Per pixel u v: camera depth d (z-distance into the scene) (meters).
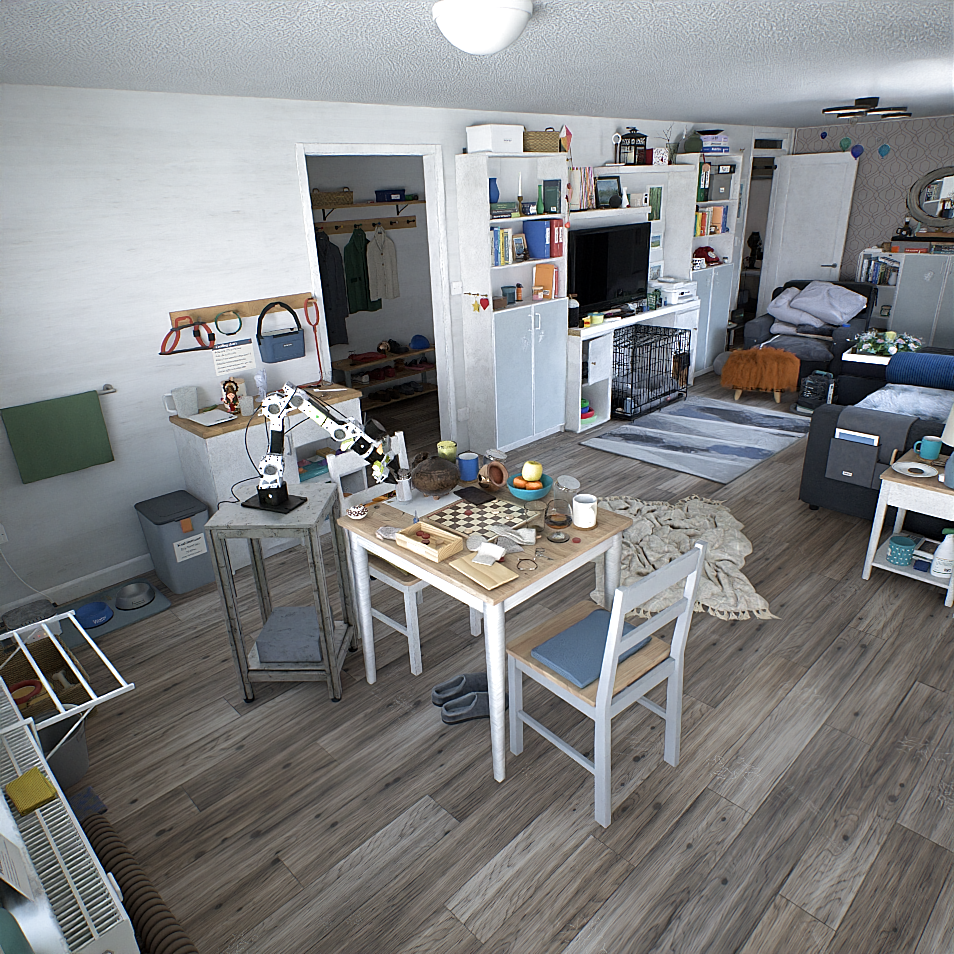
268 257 3.727
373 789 2.292
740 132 6.744
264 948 1.822
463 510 2.500
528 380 5.028
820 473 3.897
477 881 1.975
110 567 3.559
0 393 3.034
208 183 3.414
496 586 2.020
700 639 2.970
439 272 4.589
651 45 2.536
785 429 5.335
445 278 4.605
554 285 5.044
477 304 4.637
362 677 2.823
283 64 2.612
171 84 2.962
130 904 1.880
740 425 5.460
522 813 2.183
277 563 3.723
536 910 1.889
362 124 3.912
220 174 3.443
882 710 2.539
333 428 2.433
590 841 2.081
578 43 2.445
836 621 3.052
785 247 7.740
